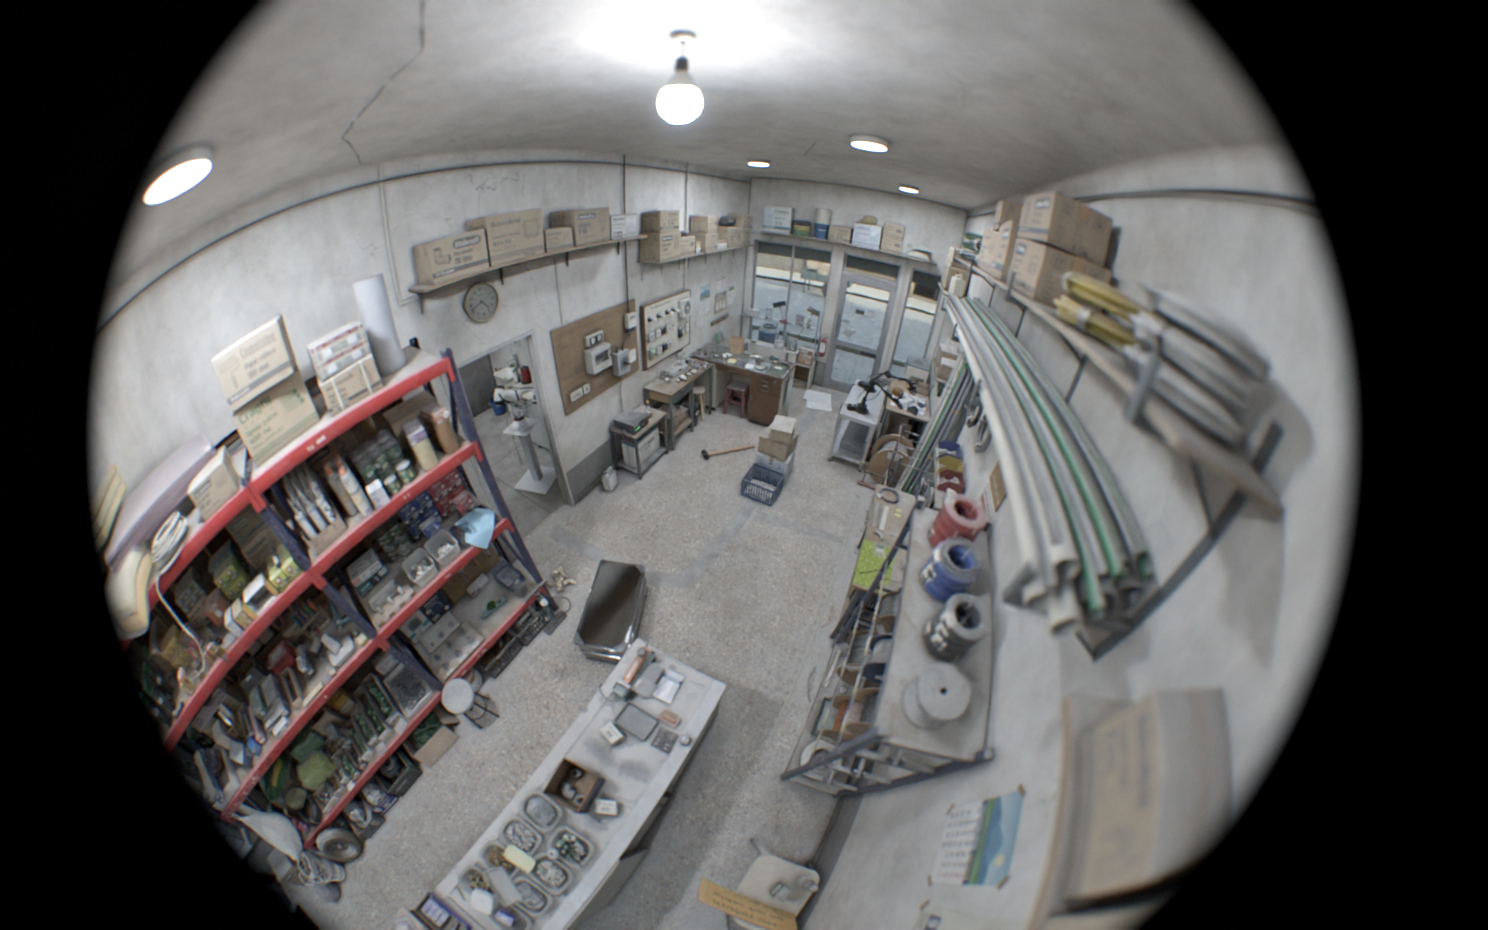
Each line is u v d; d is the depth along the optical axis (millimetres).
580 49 668
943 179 2378
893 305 5344
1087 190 897
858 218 4878
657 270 4041
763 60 823
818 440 5247
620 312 3705
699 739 1942
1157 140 290
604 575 2874
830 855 1217
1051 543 554
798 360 6308
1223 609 189
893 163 2295
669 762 1424
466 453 1768
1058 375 1231
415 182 1406
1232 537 218
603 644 2371
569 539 3565
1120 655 447
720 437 5194
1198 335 307
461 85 679
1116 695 392
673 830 1533
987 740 805
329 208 981
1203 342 303
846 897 760
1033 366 1266
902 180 3064
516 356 4883
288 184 644
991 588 1363
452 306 2033
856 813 1353
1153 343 332
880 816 1110
